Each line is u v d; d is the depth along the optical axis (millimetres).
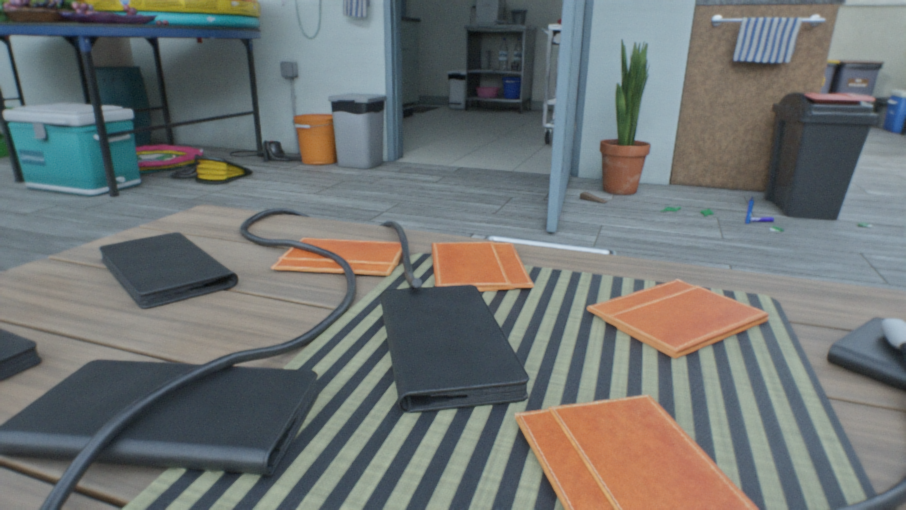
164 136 4055
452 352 331
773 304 431
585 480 247
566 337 378
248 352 323
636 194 2820
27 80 4324
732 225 2350
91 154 2593
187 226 599
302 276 476
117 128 2697
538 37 6172
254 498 241
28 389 318
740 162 2895
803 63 2672
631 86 2707
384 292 412
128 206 2500
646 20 2810
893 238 2215
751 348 367
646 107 2936
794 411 304
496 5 5853
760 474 259
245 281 464
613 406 296
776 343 374
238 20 2952
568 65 1986
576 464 256
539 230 2253
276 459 258
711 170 2952
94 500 242
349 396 312
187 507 236
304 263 490
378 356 352
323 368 338
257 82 3659
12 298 428
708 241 2153
